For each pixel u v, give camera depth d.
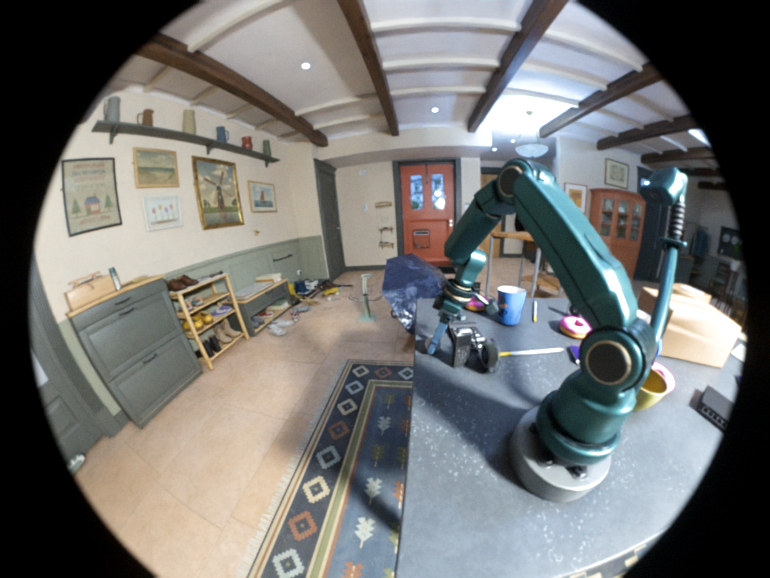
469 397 0.376
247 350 1.951
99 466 0.505
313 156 3.136
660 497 0.101
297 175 3.253
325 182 3.707
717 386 0.171
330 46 1.084
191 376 1.433
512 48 0.945
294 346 2.000
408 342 1.959
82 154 0.457
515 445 0.238
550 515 0.160
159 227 1.289
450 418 0.337
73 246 0.585
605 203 2.690
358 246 4.715
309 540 0.562
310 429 1.119
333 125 2.631
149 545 0.302
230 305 2.093
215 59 0.832
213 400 1.289
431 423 0.332
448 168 3.909
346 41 1.050
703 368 0.238
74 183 0.475
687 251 2.515
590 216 2.927
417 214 4.404
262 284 2.425
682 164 1.548
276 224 3.071
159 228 1.291
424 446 0.292
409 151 3.297
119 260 0.975
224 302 2.082
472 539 0.160
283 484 0.794
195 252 1.730
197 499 0.622
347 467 0.897
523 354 0.475
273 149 2.738
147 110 0.784
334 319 2.531
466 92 1.818
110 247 0.885
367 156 3.454
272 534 0.561
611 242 2.652
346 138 3.137
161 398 1.118
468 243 0.346
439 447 0.288
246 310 2.084
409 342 1.957
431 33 0.979
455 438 0.299
